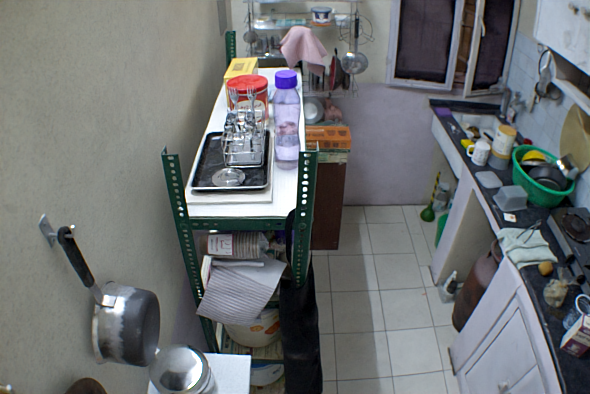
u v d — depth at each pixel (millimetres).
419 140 2509
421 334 2034
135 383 707
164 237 981
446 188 2686
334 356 1967
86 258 568
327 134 2076
